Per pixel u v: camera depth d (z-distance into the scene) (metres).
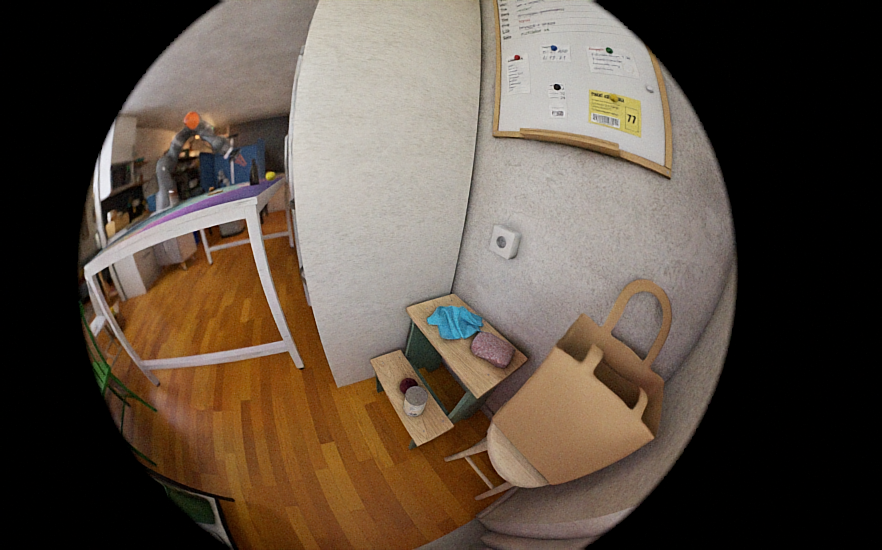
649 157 0.159
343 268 0.626
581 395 0.213
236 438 0.494
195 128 0.632
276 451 0.525
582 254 0.400
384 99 0.424
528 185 0.504
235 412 0.611
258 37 0.541
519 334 0.628
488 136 0.573
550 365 0.274
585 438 0.179
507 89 0.420
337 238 0.570
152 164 1.104
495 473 0.523
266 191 0.688
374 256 0.660
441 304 0.795
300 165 0.424
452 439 0.702
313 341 1.155
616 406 0.151
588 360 0.227
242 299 1.382
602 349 0.294
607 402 0.168
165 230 0.352
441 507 0.405
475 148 0.640
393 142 0.505
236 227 2.652
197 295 1.288
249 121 3.006
